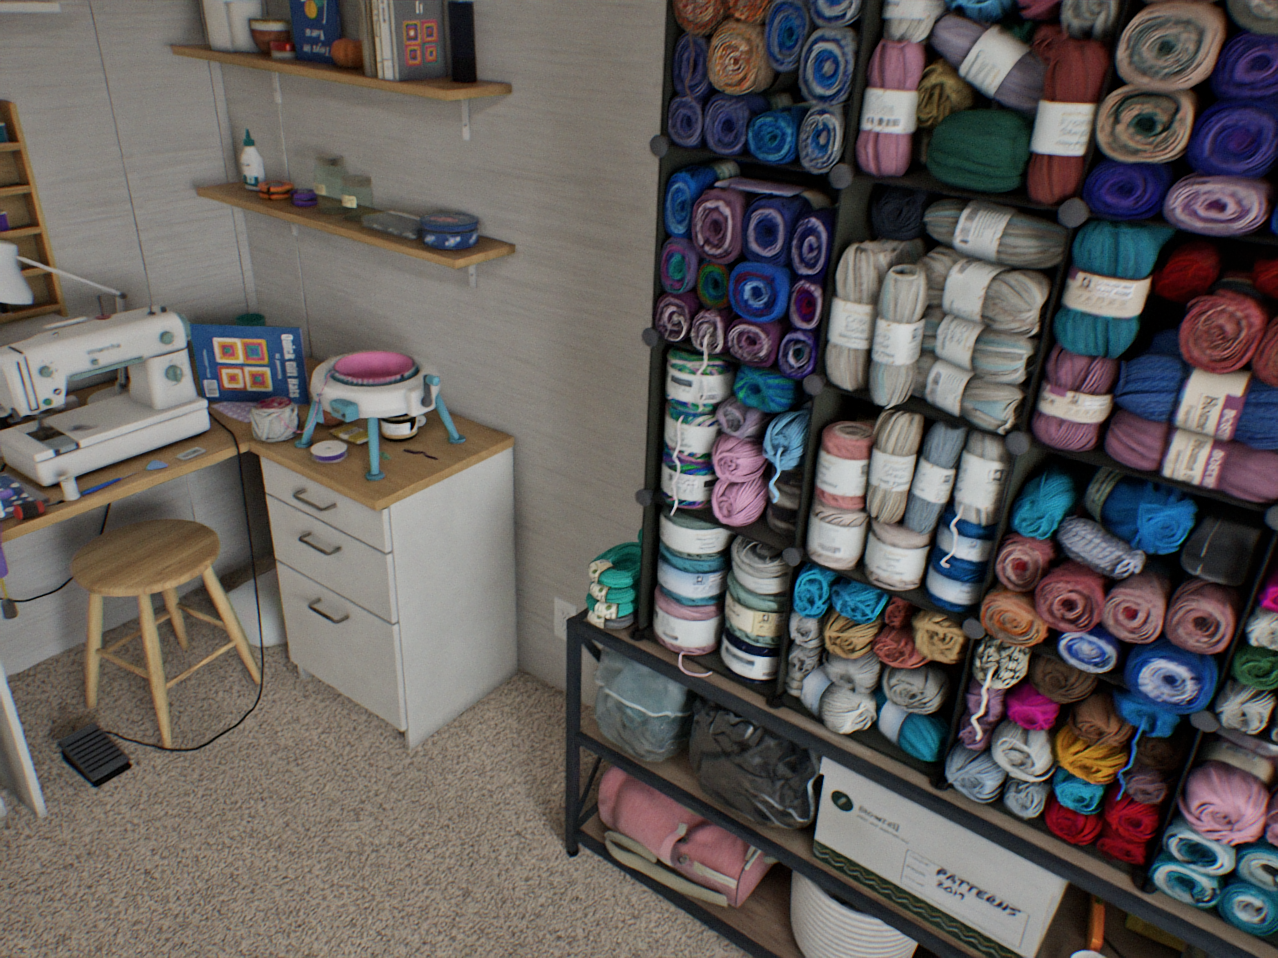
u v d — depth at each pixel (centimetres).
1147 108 113.5
